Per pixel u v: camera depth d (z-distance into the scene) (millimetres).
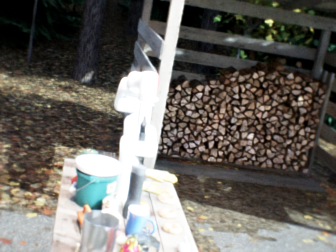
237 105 6382
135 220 2354
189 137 6321
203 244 4323
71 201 2636
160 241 2395
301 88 6419
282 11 6509
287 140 6471
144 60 5278
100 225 2188
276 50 6680
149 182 3025
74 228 2368
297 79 6326
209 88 6243
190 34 6509
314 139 6559
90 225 2054
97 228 2048
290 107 6486
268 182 6030
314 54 6749
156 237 2425
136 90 2752
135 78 2609
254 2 8694
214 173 5975
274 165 6521
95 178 2531
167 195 2869
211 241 4405
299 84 6360
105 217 2181
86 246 2079
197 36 6524
